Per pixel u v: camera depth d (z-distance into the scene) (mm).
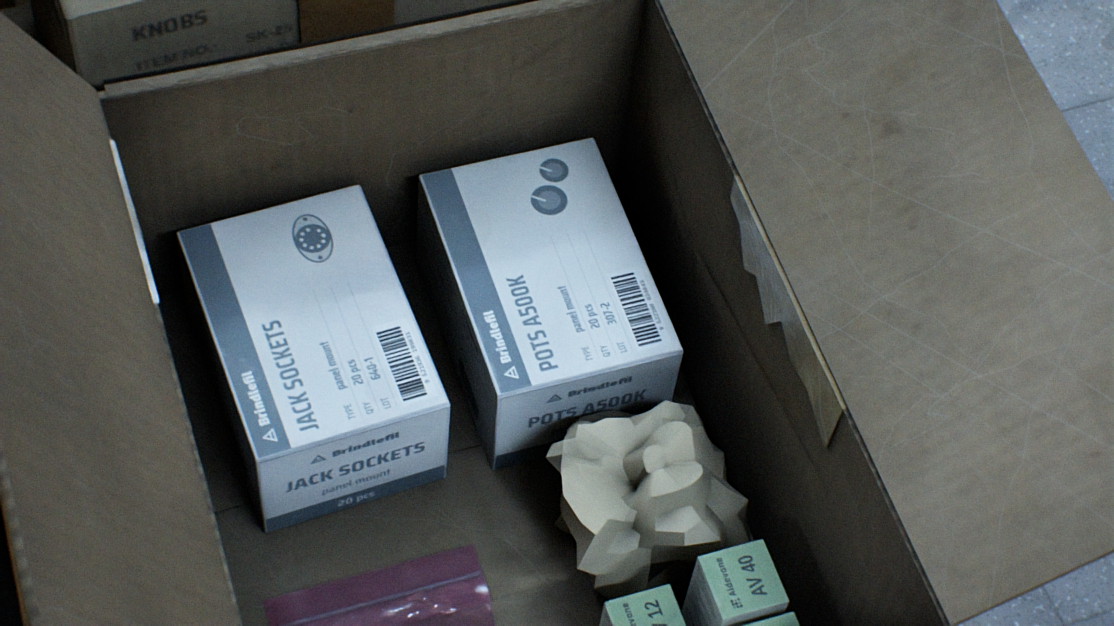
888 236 822
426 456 928
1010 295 792
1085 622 1372
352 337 911
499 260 940
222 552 748
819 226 836
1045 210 800
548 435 946
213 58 962
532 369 909
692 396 990
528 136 986
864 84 853
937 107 836
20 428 654
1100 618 1374
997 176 814
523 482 957
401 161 968
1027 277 792
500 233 949
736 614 837
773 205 848
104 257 778
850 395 802
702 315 949
